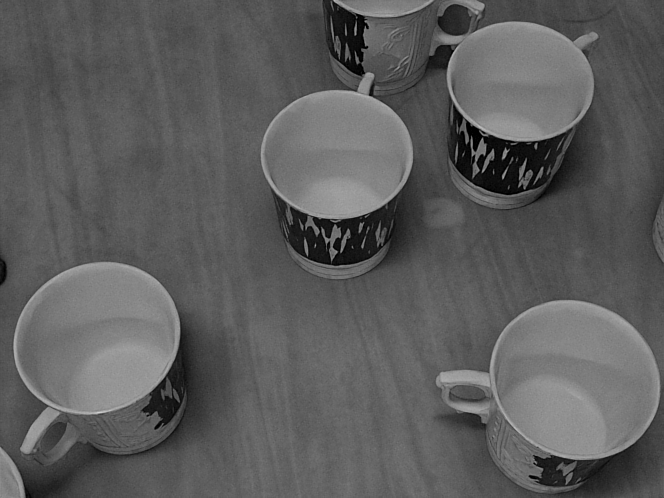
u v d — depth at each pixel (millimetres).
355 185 681
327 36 705
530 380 620
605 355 577
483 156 631
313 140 645
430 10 656
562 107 663
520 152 616
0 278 658
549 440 605
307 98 615
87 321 604
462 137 633
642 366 548
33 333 563
